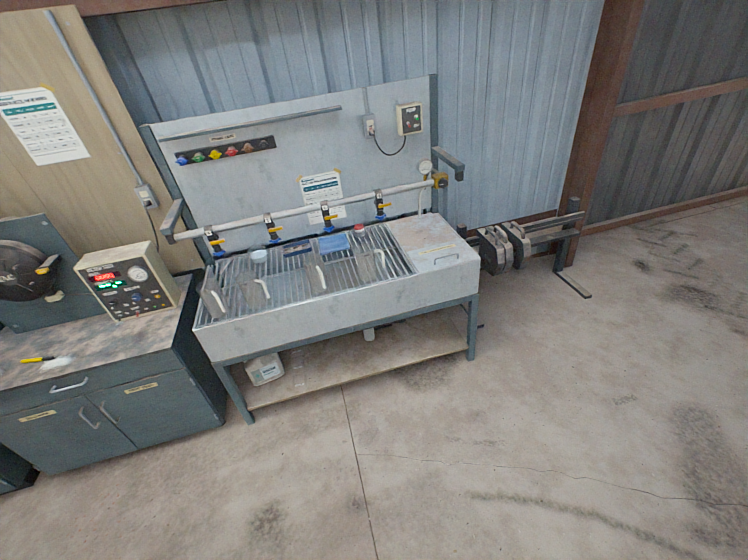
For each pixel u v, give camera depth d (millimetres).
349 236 2157
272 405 2120
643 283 2566
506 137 2285
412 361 2080
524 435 1800
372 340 2250
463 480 1668
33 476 1926
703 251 2767
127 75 1671
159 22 1589
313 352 2230
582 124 2359
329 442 1893
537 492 1594
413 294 1775
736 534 1410
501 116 2199
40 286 1573
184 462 1906
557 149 2425
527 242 2127
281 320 1667
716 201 3235
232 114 1637
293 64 1788
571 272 2755
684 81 2570
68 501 1822
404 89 1753
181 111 1786
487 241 2186
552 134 2352
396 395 2071
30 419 1637
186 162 1689
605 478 1608
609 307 2420
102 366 1545
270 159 1786
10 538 1721
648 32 2283
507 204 2585
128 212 1783
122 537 1658
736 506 1479
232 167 1764
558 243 2904
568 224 2488
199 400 1828
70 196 1684
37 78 1427
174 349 1631
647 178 2993
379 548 1500
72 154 1592
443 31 1892
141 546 1619
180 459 1922
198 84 1741
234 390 1848
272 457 1867
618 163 2799
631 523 1470
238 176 1795
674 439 1707
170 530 1655
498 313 2499
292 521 1619
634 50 2329
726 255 2699
